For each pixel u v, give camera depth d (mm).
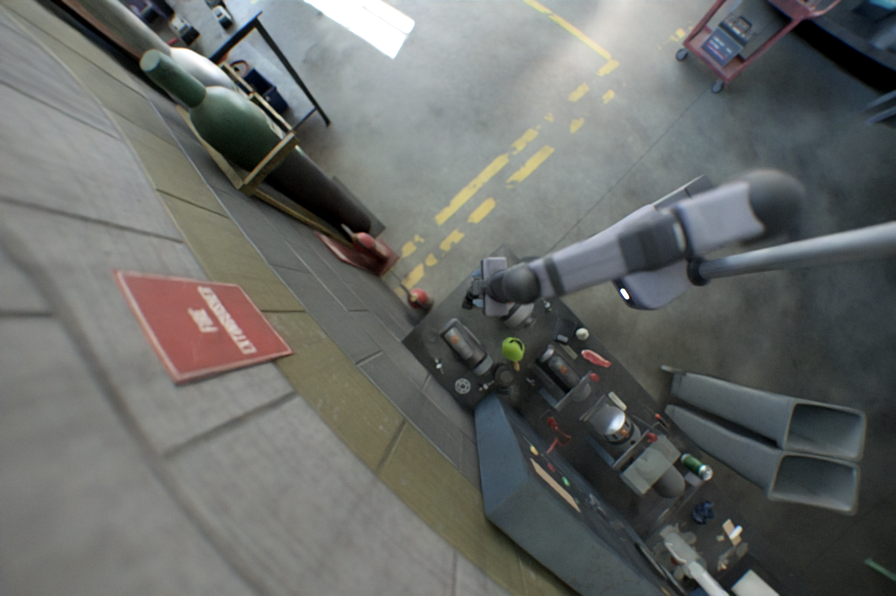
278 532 189
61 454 118
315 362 440
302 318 518
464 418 844
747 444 959
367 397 487
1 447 109
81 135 305
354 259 1416
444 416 722
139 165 386
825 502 800
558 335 907
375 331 830
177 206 414
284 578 162
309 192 1079
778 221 176
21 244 171
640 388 911
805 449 795
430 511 364
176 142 602
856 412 789
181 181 485
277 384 329
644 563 502
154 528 126
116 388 163
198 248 390
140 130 462
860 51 1536
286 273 617
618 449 778
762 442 928
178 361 226
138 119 488
